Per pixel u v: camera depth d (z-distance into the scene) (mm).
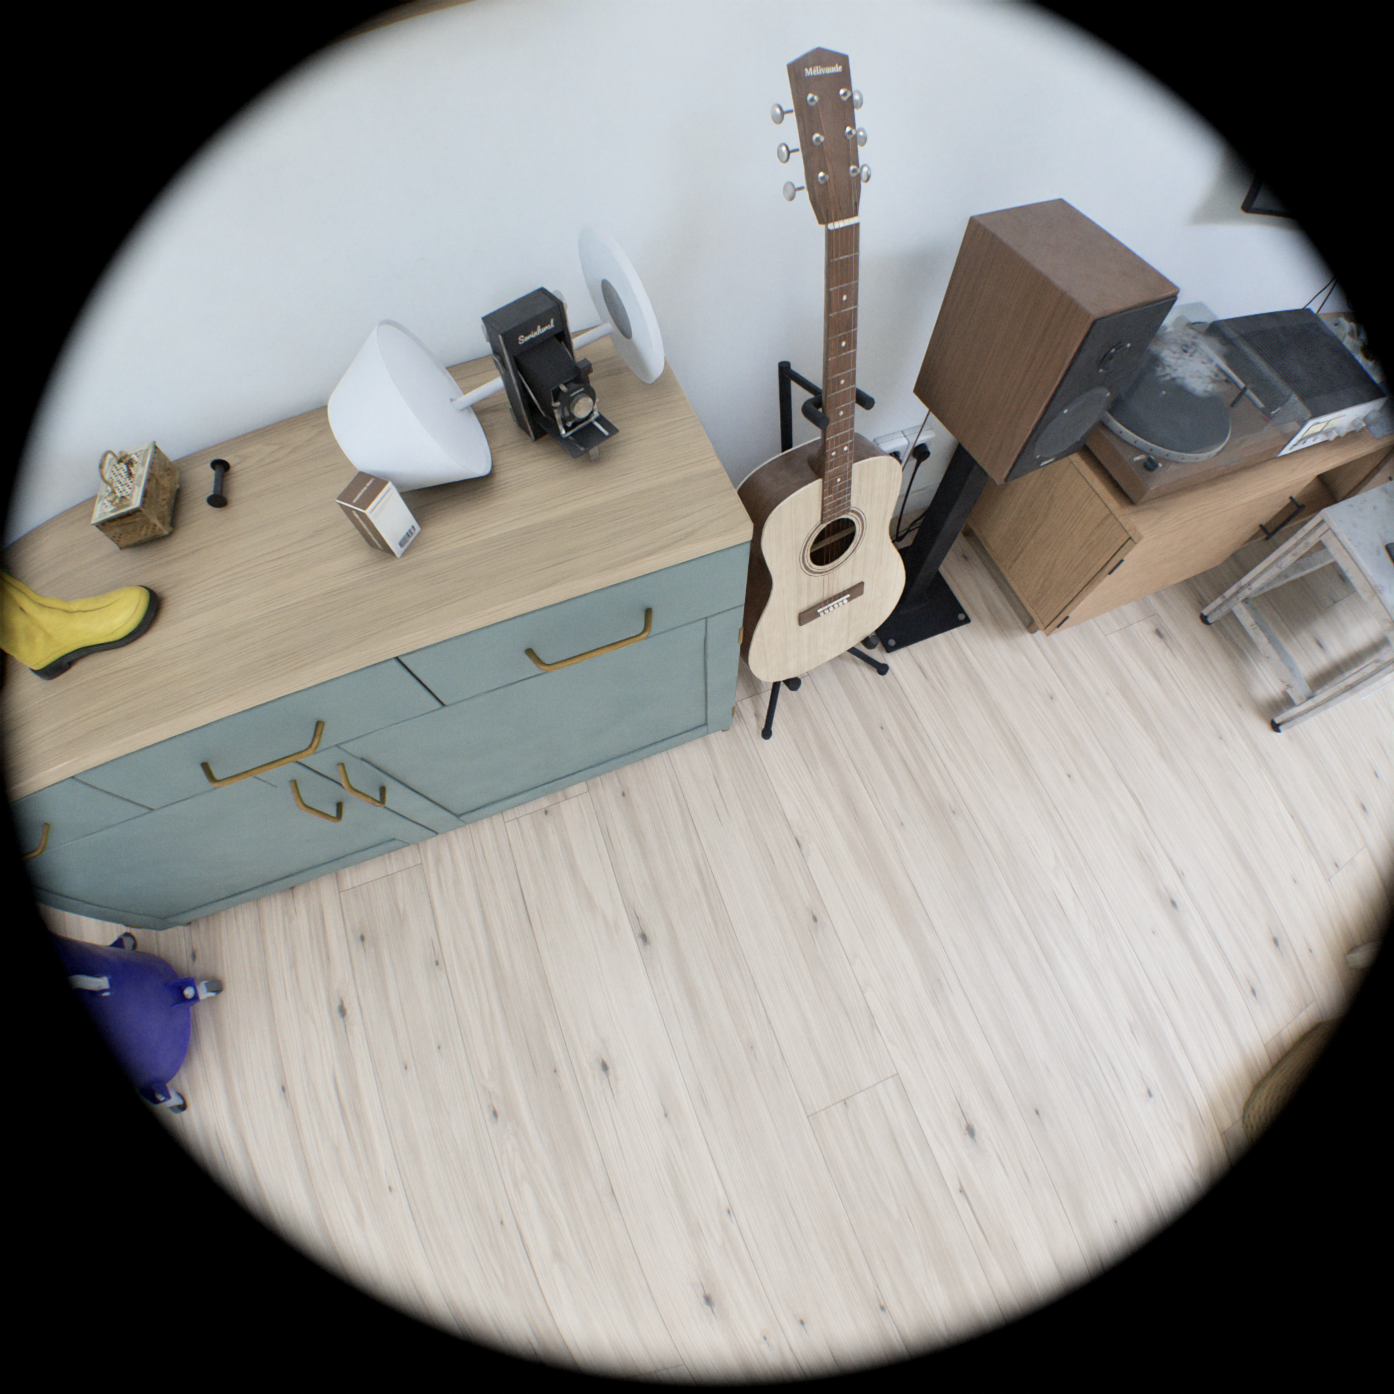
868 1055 1157
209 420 779
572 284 838
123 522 668
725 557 771
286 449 787
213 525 733
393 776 956
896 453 1419
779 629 1181
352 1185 1028
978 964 1228
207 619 673
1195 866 1307
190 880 998
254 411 799
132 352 651
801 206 856
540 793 1265
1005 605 1598
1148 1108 1095
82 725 613
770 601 1110
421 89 567
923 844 1335
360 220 659
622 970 1222
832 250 709
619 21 578
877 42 679
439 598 687
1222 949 1227
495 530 728
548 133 659
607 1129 1096
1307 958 1205
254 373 755
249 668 647
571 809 1361
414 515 737
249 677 642
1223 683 1506
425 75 556
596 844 1329
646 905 1277
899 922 1265
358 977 1201
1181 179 1009
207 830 869
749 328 1017
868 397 879
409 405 621
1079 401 862
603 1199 1042
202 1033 1131
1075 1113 1100
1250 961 1212
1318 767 1405
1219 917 1257
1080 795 1382
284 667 648
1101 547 1162
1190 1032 1156
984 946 1244
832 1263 995
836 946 1245
